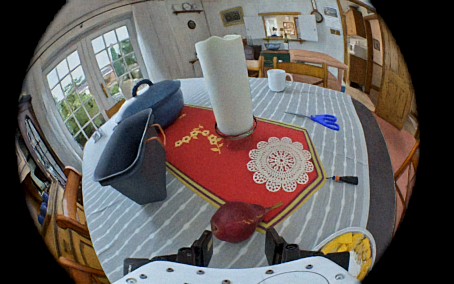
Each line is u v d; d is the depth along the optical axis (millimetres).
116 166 238
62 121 849
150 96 413
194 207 243
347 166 201
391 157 493
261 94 547
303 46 1548
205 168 314
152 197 245
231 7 1708
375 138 201
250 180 263
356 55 1349
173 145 411
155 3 1165
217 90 238
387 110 760
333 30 957
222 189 262
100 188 323
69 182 322
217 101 256
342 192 167
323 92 467
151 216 236
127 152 301
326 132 298
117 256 146
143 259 53
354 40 1479
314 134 307
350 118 303
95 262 251
